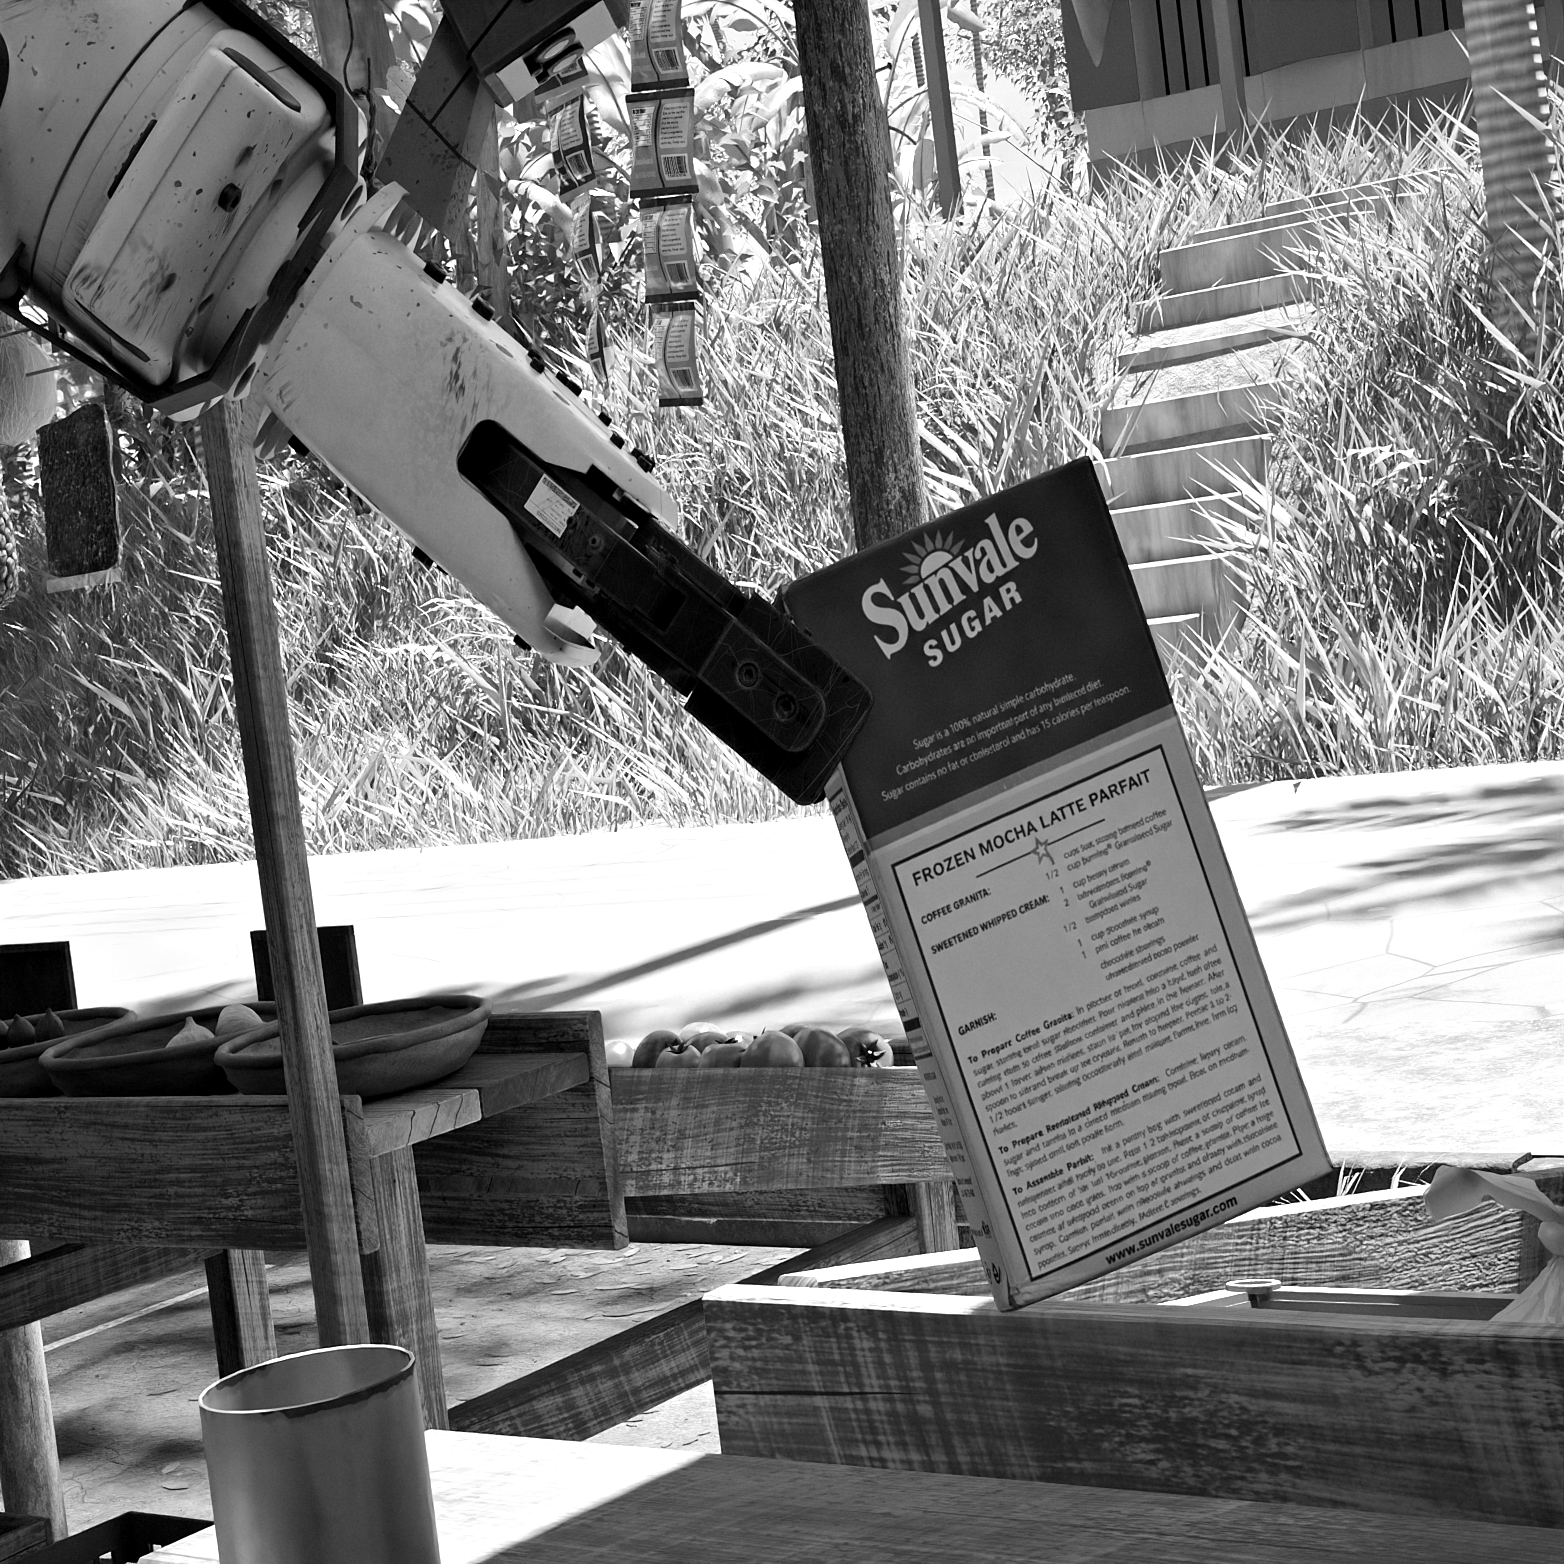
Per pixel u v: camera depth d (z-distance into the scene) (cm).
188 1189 297.3
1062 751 88.1
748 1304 150.9
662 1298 653.0
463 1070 305.7
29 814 2094.8
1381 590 1453.8
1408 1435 129.3
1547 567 1433.0
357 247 86.5
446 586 1933.1
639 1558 118.0
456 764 1703.2
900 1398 145.8
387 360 85.5
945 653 88.2
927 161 3012.0
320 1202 281.0
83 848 1819.1
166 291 83.0
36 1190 311.9
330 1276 281.3
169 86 86.7
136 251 81.9
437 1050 296.3
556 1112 308.8
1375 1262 192.2
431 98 89.0
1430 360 1496.8
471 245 2277.4
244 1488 113.9
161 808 1819.8
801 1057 330.3
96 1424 628.3
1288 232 1612.9
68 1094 315.5
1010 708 88.1
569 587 87.0
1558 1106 655.2
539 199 2233.9
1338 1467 131.5
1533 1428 125.7
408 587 1994.9
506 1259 711.7
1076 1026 87.2
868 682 87.9
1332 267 1572.3
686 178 364.3
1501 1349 126.2
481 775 1692.9
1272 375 1587.2
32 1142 311.3
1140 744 88.4
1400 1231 194.4
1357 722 1339.2
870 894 88.9
